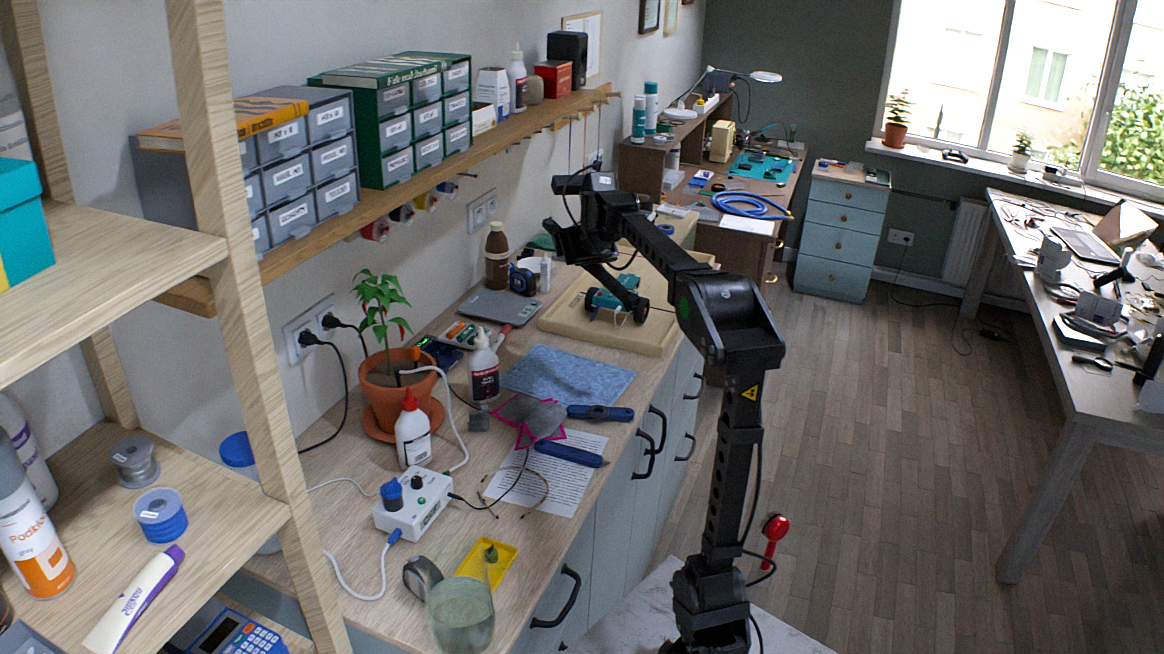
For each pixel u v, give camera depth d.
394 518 1.130
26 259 0.538
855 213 3.662
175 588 0.670
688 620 0.893
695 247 2.892
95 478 0.799
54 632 0.592
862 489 2.589
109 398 0.880
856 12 3.588
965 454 2.768
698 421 2.945
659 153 2.760
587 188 1.233
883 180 3.621
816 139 4.001
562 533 1.182
